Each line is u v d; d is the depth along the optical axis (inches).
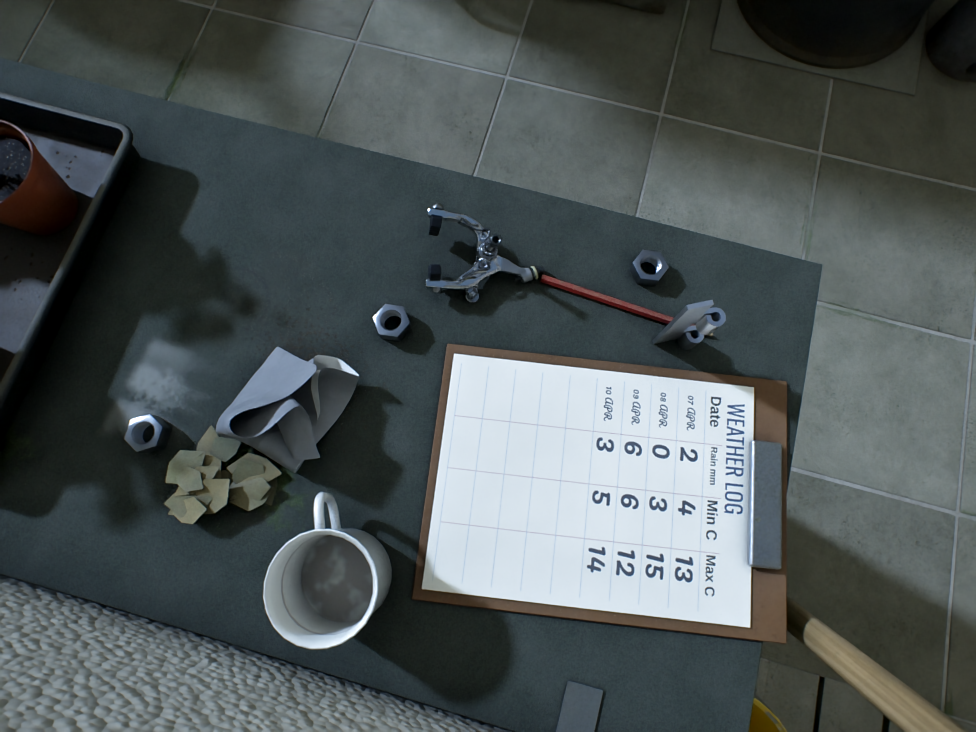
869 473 56.36
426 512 20.32
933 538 54.90
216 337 21.98
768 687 51.81
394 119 65.71
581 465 20.63
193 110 24.36
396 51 68.04
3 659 14.83
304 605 19.16
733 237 62.31
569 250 22.86
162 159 23.80
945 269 61.48
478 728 18.79
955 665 52.30
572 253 22.83
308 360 21.78
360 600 19.65
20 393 20.98
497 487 20.45
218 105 66.13
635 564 19.83
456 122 65.62
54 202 21.58
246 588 19.84
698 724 18.86
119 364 21.73
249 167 23.72
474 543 19.99
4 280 22.35
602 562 19.85
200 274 22.59
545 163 64.39
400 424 21.21
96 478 20.72
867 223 62.74
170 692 15.42
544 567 19.81
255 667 18.60
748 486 20.46
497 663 19.30
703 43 68.31
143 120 24.24
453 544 19.98
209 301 22.33
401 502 20.55
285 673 18.80
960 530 55.09
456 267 22.68
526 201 23.36
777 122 65.76
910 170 64.31
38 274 22.42
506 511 20.25
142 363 21.74
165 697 15.09
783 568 19.88
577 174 64.07
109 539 20.22
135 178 23.59
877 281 61.14
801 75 67.28
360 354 21.83
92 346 21.89
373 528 20.33
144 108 24.38
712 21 69.07
